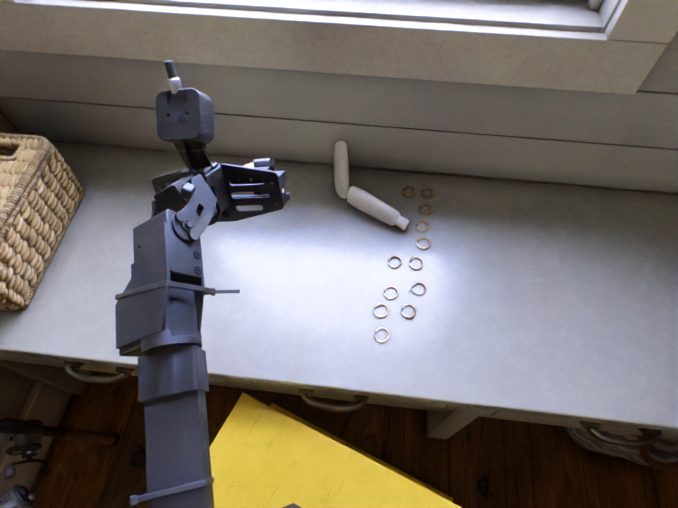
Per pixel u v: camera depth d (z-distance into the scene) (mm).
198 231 384
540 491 1106
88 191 929
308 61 727
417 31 660
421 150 899
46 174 802
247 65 747
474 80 721
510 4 672
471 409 827
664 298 795
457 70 709
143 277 356
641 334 760
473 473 1127
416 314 781
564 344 751
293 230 875
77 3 692
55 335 763
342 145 810
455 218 889
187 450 312
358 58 711
